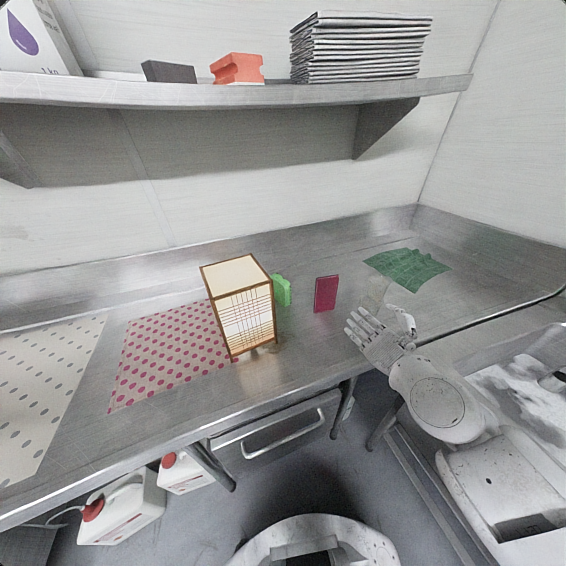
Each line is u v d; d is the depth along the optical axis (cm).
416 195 113.8
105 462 44.3
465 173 93.9
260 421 69.8
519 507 20.9
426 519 96.4
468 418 24.9
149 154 66.7
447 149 98.2
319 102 48.9
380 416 125.9
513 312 73.1
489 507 21.8
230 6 56.9
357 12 48.5
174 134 66.0
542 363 75.8
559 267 75.1
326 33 49.6
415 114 88.6
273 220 93.6
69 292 80.3
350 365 58.3
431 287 84.5
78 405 54.2
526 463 21.6
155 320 75.4
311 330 69.8
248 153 75.5
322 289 68.4
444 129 97.2
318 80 53.1
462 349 62.5
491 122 83.8
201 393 54.9
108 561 91.9
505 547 20.1
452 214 100.4
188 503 101.6
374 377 144.3
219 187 78.5
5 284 72.9
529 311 73.3
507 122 80.2
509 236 83.9
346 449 114.2
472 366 69.5
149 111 61.7
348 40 50.4
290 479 105.9
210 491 104.1
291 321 73.2
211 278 51.9
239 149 73.8
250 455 66.0
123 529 88.8
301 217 97.6
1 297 74.7
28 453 47.5
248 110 68.7
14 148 58.1
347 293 83.5
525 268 82.1
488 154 86.1
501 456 22.8
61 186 64.8
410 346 37.8
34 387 58.5
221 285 49.6
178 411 51.7
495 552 20.6
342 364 58.6
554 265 75.9
